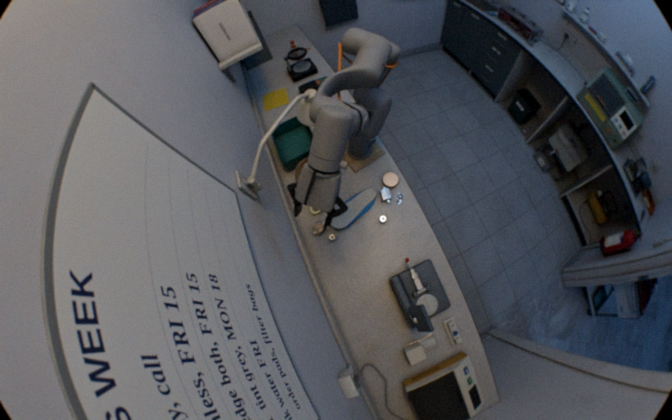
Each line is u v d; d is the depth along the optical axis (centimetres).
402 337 85.8
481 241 168.8
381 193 102.6
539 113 187.0
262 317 39.5
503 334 124.3
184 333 20.2
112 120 18.9
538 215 163.2
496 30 139.2
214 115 60.6
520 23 114.0
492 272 159.5
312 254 102.6
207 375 19.6
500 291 153.4
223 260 36.2
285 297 58.2
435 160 195.9
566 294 134.9
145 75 29.0
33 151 7.4
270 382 29.9
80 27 10.6
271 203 86.2
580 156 125.5
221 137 60.6
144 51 28.9
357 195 103.9
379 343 86.6
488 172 184.1
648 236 50.1
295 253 88.5
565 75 106.4
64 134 11.6
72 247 10.6
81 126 13.5
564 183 164.3
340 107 43.7
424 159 197.9
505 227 167.5
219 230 39.1
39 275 6.7
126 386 9.7
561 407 33.6
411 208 101.3
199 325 23.3
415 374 79.5
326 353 65.6
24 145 6.1
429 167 195.0
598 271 92.8
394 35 209.0
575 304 128.5
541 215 162.5
